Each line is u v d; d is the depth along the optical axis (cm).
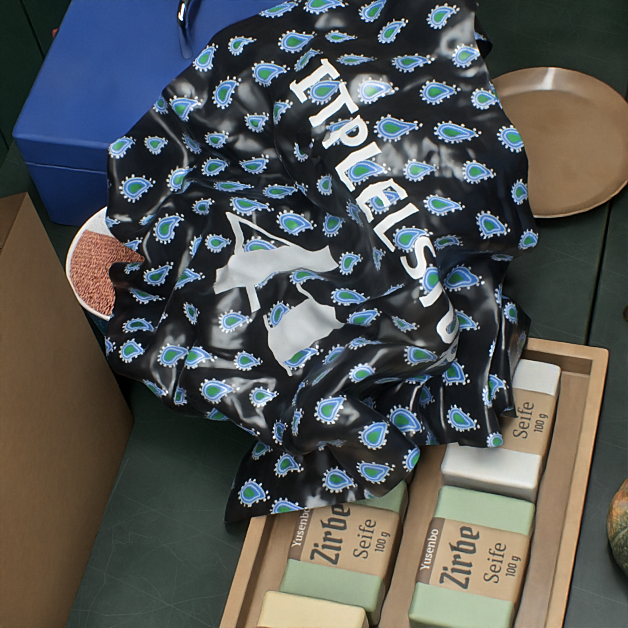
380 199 70.0
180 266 78.5
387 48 74.7
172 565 77.9
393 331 69.9
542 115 90.6
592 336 82.3
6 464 66.3
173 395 76.7
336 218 74.2
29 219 65.0
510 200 71.4
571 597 74.2
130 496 80.4
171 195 77.6
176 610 76.5
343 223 73.7
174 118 79.5
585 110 90.4
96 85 84.9
